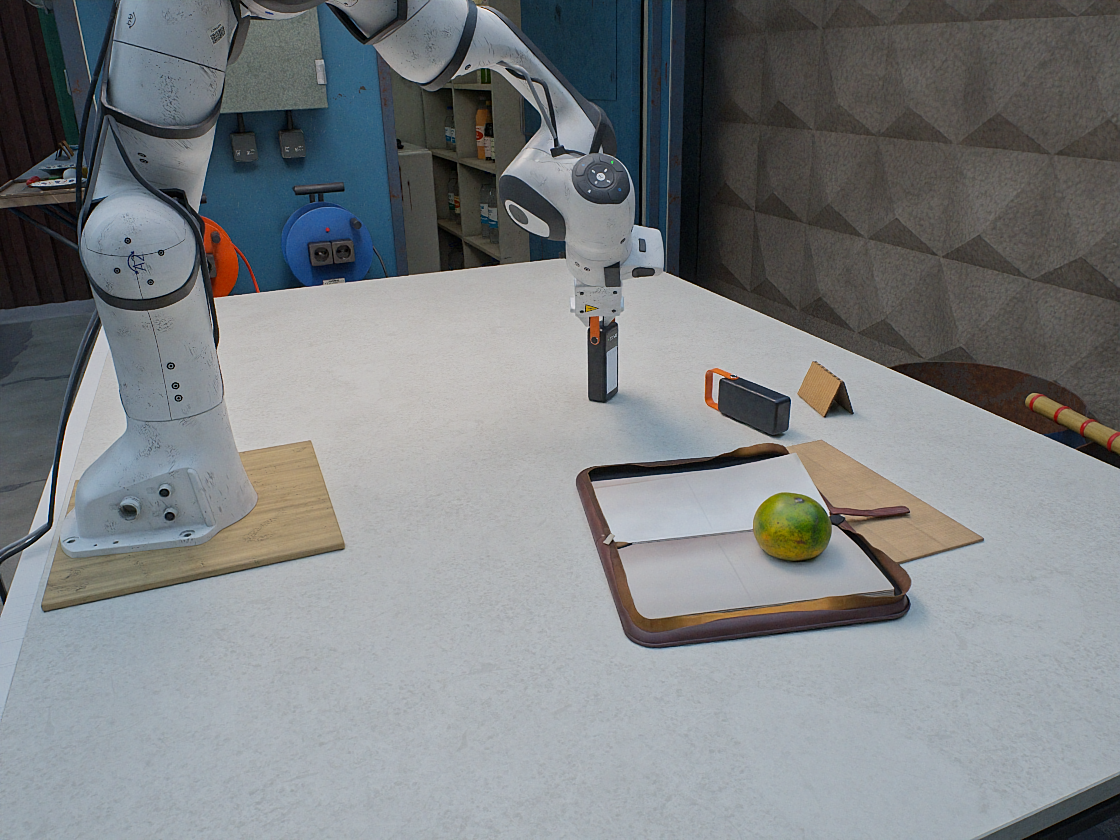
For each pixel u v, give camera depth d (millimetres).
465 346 1661
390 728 710
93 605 883
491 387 1449
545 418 1318
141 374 926
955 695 728
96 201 884
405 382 1482
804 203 2851
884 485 1078
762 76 2938
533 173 1042
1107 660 762
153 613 868
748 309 1853
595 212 1007
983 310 2240
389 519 1038
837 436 1229
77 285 4707
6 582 2231
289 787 653
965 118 2197
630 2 2692
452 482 1125
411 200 4117
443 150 4559
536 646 806
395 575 924
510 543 980
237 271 2259
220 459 1000
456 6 937
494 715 722
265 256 2482
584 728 705
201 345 950
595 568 927
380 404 1389
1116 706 708
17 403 3462
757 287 3165
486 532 1004
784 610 821
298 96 2227
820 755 670
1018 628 809
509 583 905
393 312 1901
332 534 988
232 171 2367
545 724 710
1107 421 1982
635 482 1075
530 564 938
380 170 2524
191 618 859
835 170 2663
